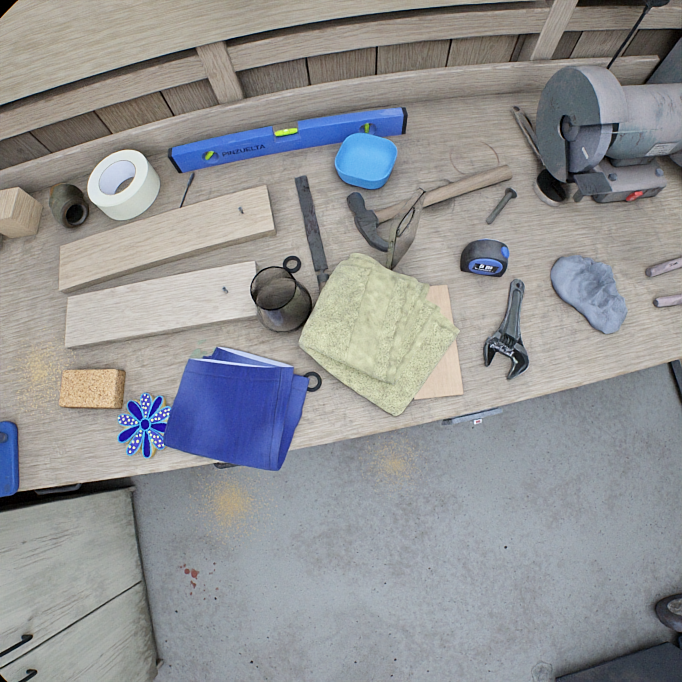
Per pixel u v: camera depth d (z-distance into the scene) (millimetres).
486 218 652
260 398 577
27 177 661
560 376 583
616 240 638
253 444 552
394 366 546
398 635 1260
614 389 1451
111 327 602
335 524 1366
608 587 1269
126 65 517
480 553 1324
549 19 577
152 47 500
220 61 564
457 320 609
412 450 1423
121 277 645
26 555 814
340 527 1363
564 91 526
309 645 1258
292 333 611
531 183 669
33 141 649
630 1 569
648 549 1295
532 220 650
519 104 718
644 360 585
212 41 517
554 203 645
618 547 1303
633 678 1027
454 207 659
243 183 683
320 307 556
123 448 573
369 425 574
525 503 1361
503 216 653
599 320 583
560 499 1359
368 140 660
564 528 1332
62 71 494
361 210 635
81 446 575
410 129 703
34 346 619
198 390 581
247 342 610
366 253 641
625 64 672
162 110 675
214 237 635
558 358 590
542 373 585
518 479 1384
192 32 495
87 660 899
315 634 1268
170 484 1411
